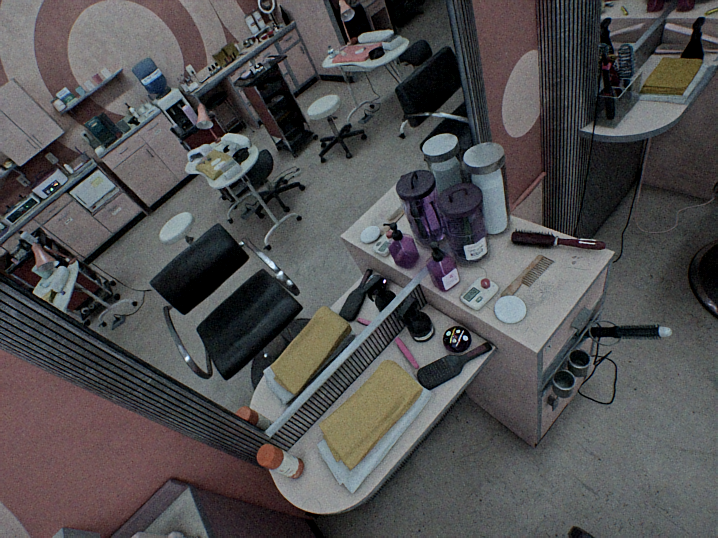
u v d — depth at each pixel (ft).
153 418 2.500
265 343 2.745
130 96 1.615
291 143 2.202
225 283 2.325
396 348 3.640
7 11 1.254
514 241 3.341
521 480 4.667
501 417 4.950
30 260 1.632
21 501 2.508
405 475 5.269
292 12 1.885
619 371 4.973
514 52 3.778
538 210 5.681
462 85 2.880
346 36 2.123
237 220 2.197
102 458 2.789
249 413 2.953
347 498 2.950
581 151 4.749
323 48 2.071
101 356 1.985
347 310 3.163
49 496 2.633
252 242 2.322
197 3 1.617
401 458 3.002
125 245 1.867
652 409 4.542
